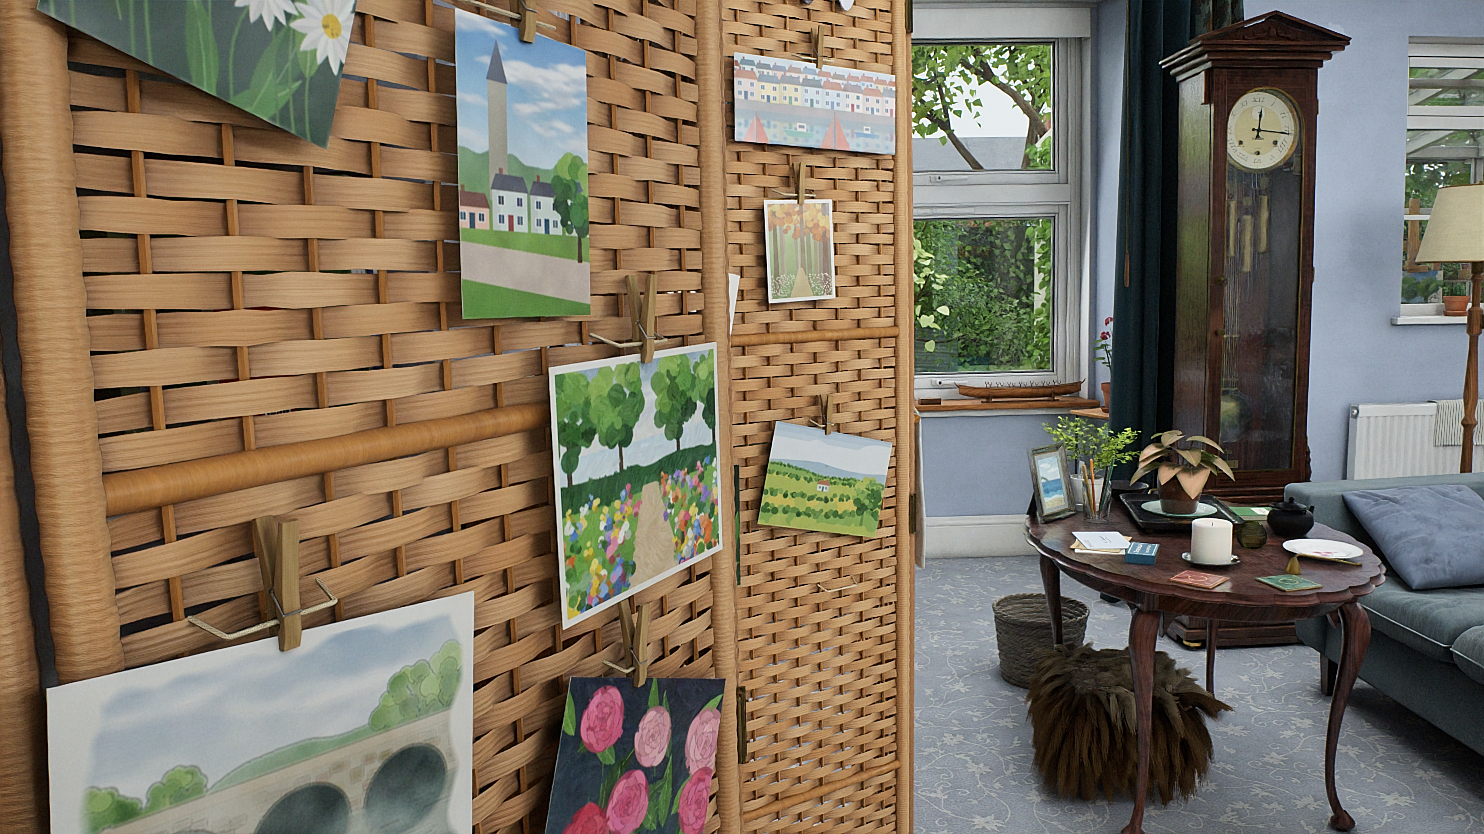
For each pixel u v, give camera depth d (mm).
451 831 437
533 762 512
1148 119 3777
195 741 329
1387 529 2721
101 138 309
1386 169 3880
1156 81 3686
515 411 481
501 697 490
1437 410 3896
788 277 1169
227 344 351
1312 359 3968
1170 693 2420
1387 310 3948
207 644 351
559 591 522
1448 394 3993
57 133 289
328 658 376
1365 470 3933
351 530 406
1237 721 2883
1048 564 2857
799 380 1207
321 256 390
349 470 405
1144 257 3879
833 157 1211
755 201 1154
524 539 495
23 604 297
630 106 563
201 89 324
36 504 297
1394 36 3818
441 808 431
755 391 1179
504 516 485
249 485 358
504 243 456
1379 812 2344
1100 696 2413
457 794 440
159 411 330
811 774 1276
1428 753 2624
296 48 354
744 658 1206
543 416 497
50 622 303
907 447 1301
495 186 449
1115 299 3857
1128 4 3664
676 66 598
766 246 1149
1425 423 3909
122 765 307
